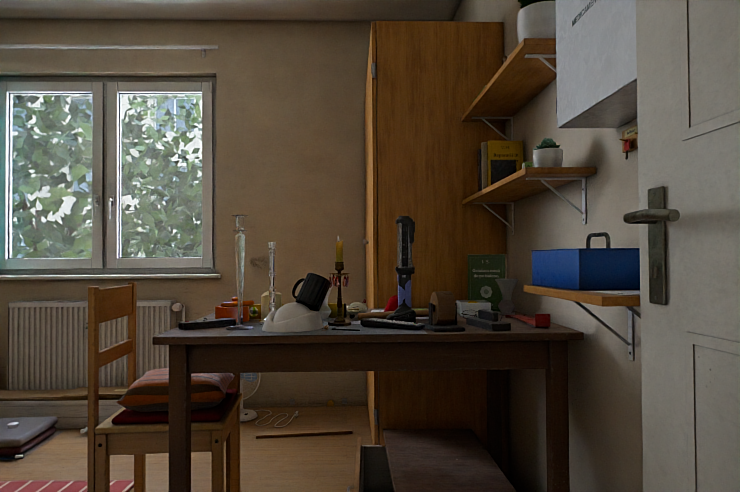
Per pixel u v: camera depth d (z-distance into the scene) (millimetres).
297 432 2982
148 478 2406
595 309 1531
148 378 1798
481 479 1802
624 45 1055
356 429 3078
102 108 3633
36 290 3533
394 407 2359
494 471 1871
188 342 1503
